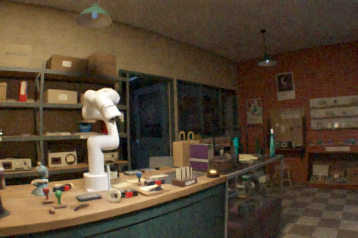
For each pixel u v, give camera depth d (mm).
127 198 962
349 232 1778
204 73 4525
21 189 988
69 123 2629
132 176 1449
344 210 2357
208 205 1275
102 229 802
